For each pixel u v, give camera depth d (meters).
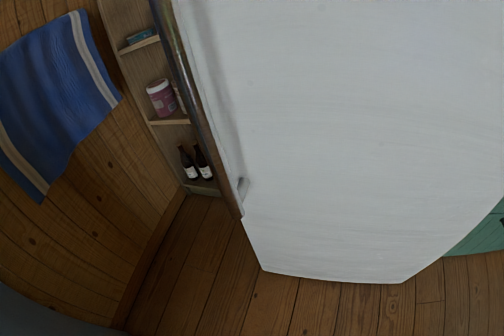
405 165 0.216
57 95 0.324
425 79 0.137
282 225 0.402
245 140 0.263
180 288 0.731
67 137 0.383
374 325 0.506
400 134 0.190
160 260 0.833
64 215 0.429
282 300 0.655
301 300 0.643
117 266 0.627
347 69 0.162
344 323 0.545
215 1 0.144
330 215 0.335
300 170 0.276
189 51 0.139
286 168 0.280
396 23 0.114
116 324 0.557
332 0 0.121
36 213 0.331
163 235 0.912
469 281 0.450
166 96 0.690
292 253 0.504
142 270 0.761
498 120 0.114
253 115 0.231
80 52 0.354
